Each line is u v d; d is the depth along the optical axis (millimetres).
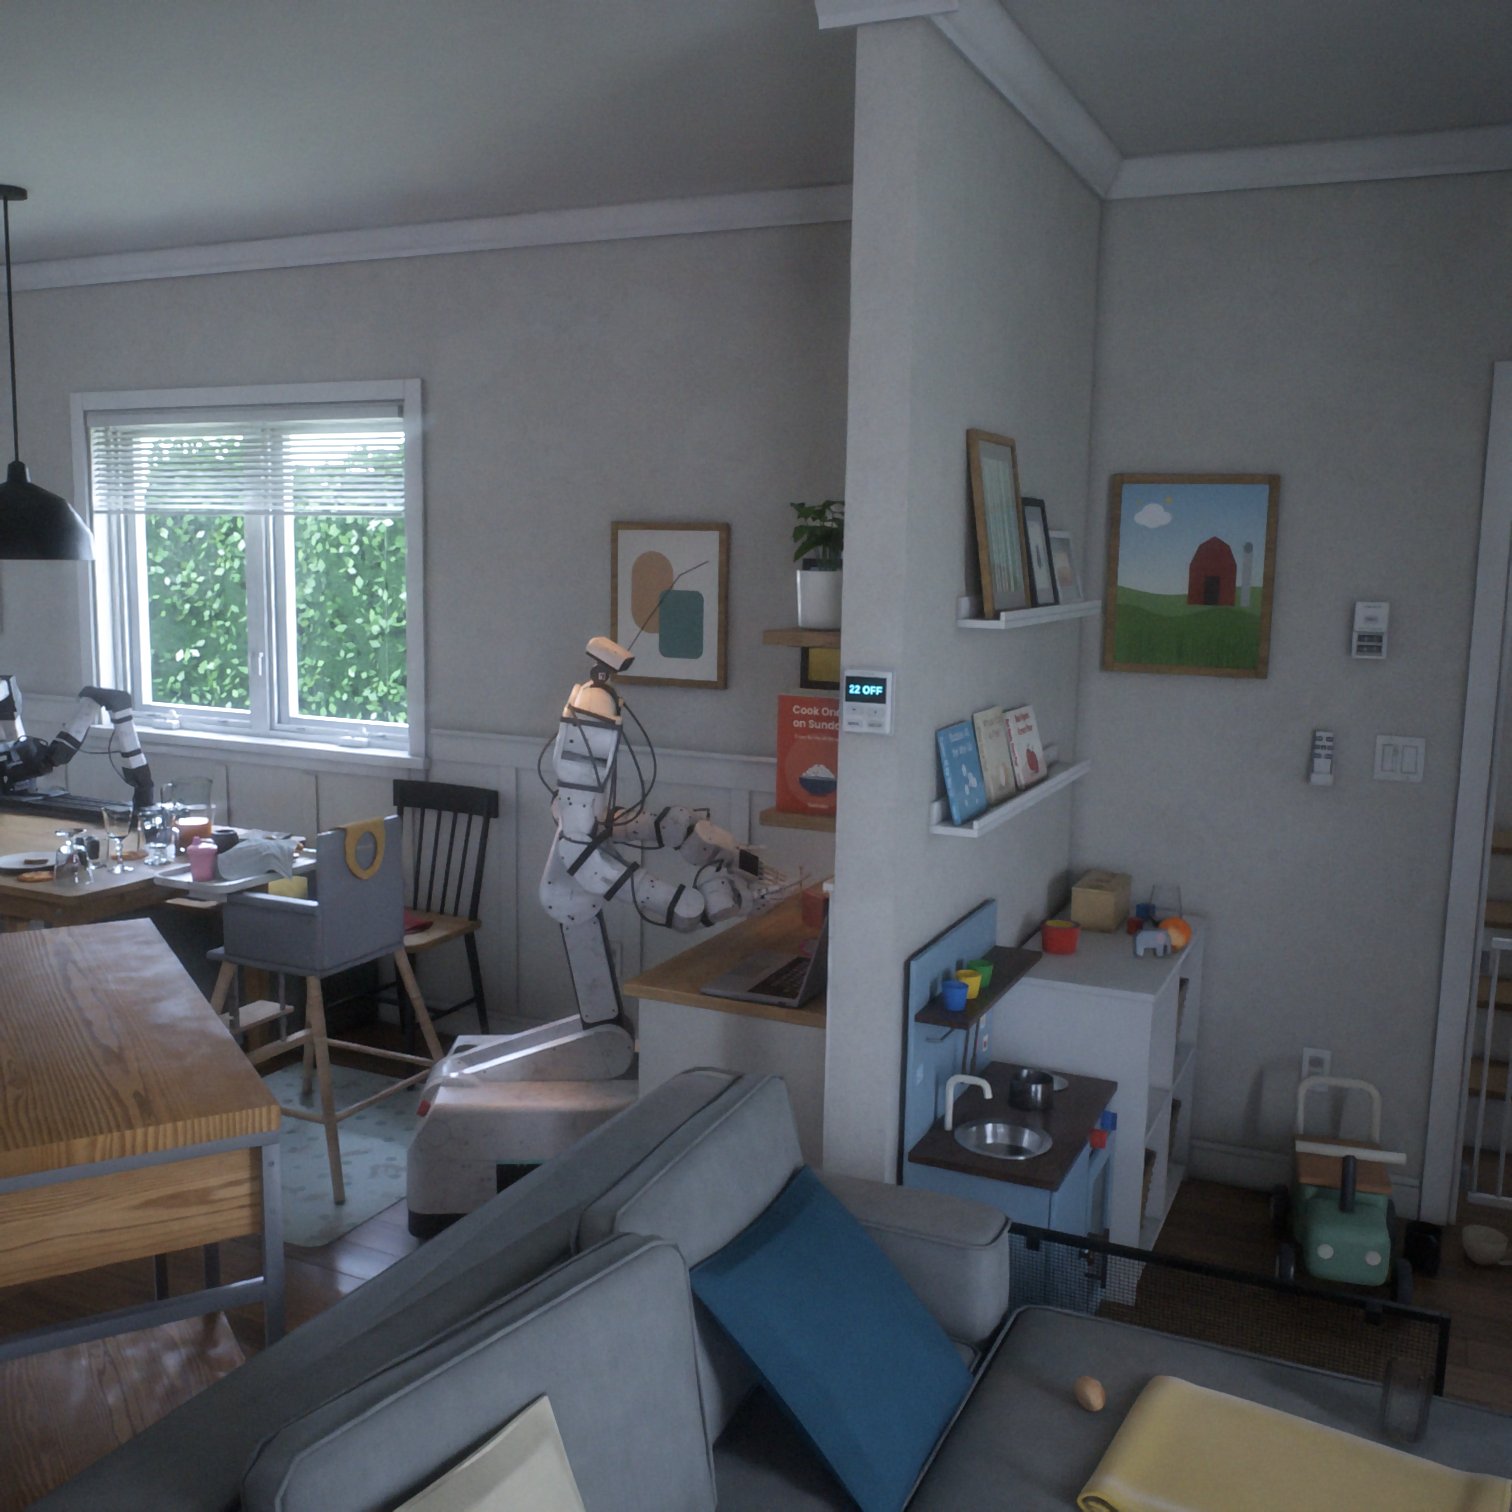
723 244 4273
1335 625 3687
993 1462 2020
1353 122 3360
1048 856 3820
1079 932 3709
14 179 4136
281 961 3866
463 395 4723
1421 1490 1959
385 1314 1780
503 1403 1561
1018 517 3183
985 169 2889
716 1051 3106
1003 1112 3043
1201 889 3909
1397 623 3624
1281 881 3819
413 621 4897
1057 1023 3305
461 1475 1471
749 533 4350
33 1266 1768
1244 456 3731
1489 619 3520
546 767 4746
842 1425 1928
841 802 2747
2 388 5630
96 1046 2053
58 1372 2137
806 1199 2224
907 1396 2022
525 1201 2102
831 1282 2069
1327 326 3610
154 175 4074
